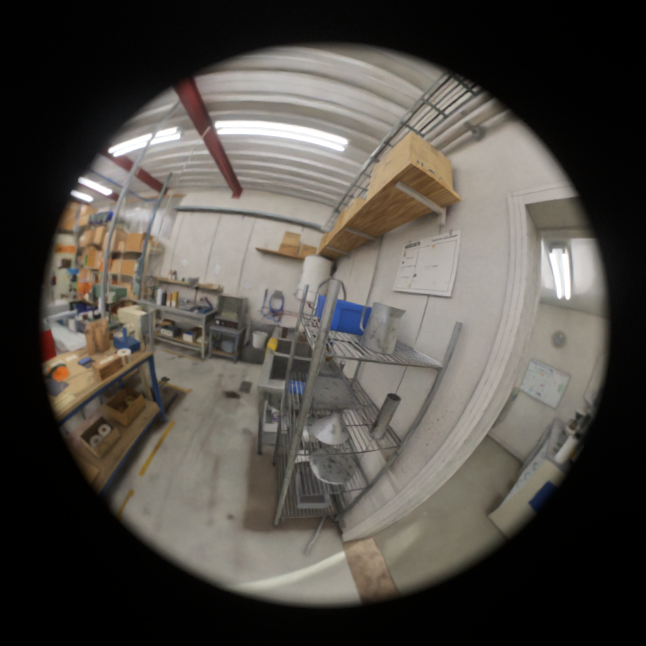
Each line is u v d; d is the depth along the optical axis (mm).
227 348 2801
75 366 306
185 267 2798
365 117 843
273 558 365
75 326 478
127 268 1971
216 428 1397
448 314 551
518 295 275
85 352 451
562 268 503
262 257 3138
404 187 505
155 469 615
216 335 3206
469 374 416
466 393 407
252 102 668
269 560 343
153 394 1215
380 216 854
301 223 3023
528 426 1150
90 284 1465
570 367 720
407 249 852
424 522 660
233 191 2495
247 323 3377
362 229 1120
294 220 2930
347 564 373
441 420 466
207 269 2936
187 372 2091
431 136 454
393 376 806
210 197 2536
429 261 676
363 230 1133
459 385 443
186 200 2392
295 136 1094
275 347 1885
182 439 1057
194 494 626
